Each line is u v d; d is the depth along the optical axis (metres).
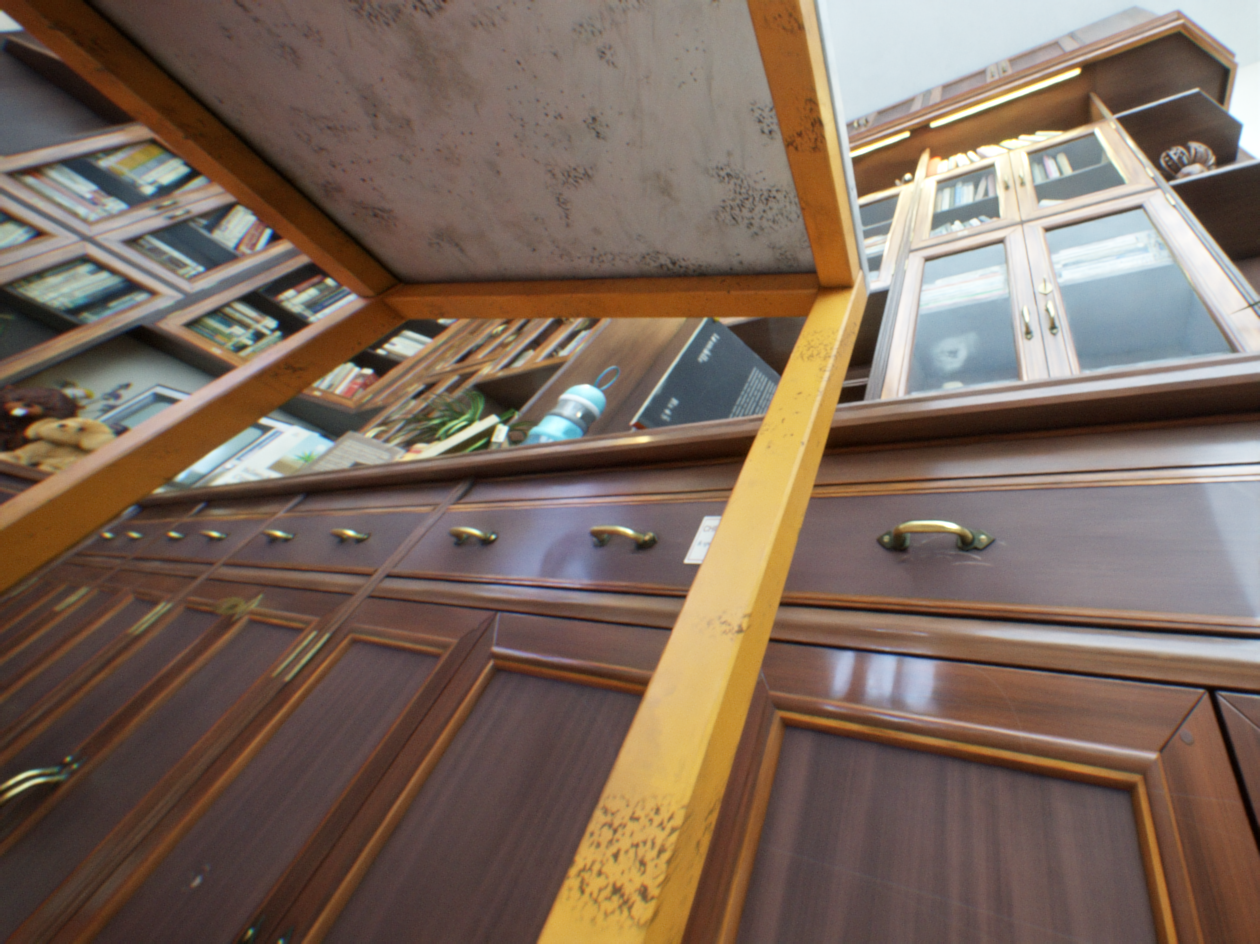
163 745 0.505
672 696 0.121
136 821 0.424
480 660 0.410
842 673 0.287
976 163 1.494
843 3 1.912
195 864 0.374
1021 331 0.807
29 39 1.803
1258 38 1.790
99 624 0.827
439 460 0.696
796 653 0.307
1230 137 1.333
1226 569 0.252
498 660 0.403
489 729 0.363
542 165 0.256
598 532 0.435
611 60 0.208
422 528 0.626
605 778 0.302
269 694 0.484
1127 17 1.681
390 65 0.226
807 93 0.185
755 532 0.153
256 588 0.684
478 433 0.960
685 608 0.137
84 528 0.226
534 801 0.309
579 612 0.409
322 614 0.563
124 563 1.023
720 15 0.188
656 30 0.196
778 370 1.418
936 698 0.259
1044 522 0.309
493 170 0.263
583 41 0.204
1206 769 0.201
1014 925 0.195
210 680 0.564
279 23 0.219
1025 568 0.292
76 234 1.721
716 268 0.293
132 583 0.908
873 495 0.379
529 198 0.274
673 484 0.499
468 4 0.200
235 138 0.270
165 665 0.633
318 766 0.401
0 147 1.723
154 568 0.927
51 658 0.786
